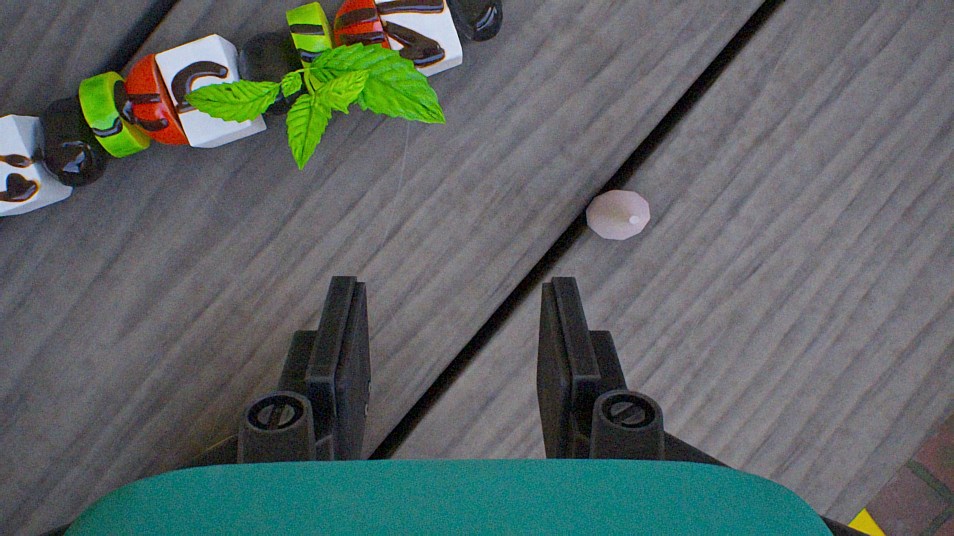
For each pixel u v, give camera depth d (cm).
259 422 14.2
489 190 27.3
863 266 28.2
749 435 28.8
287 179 27.0
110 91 24.1
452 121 27.0
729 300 28.2
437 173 27.2
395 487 10.7
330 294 17.2
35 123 25.5
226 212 27.0
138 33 26.7
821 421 28.9
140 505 10.5
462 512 10.4
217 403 27.8
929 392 28.9
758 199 27.8
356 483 10.8
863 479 29.2
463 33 25.1
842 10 27.1
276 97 24.4
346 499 10.5
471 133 27.0
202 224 27.0
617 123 27.2
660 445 13.8
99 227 26.9
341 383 15.0
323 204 27.1
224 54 24.3
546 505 10.5
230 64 24.6
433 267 27.6
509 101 27.0
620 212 24.5
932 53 27.4
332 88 23.0
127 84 24.1
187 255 27.1
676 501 10.7
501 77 26.9
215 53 24.2
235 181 26.9
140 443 27.9
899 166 27.8
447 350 27.9
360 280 27.5
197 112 24.4
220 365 27.7
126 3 26.1
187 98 24.0
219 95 23.5
